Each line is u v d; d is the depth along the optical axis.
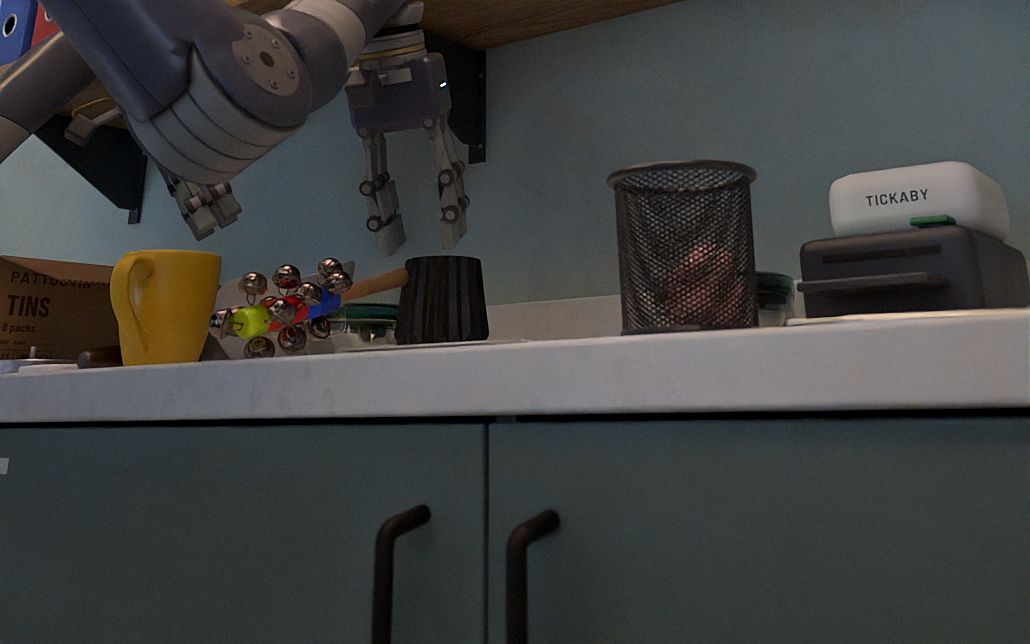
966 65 0.959
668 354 0.526
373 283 0.941
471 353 0.594
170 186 1.152
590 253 1.126
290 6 0.772
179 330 0.933
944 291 0.653
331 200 1.374
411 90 0.934
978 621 0.427
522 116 1.235
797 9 1.073
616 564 0.521
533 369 0.568
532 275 1.160
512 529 0.560
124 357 0.931
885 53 1.006
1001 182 0.912
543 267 1.155
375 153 0.959
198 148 0.625
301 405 0.655
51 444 0.805
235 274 1.436
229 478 0.688
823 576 0.465
